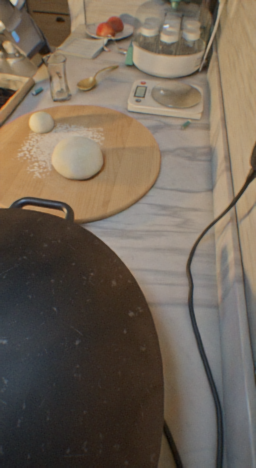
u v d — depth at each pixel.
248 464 0.231
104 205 0.471
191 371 0.326
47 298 0.247
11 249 0.284
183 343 0.346
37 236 0.306
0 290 0.245
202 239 0.451
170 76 0.812
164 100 0.682
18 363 0.207
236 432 0.263
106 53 0.938
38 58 0.688
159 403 0.224
